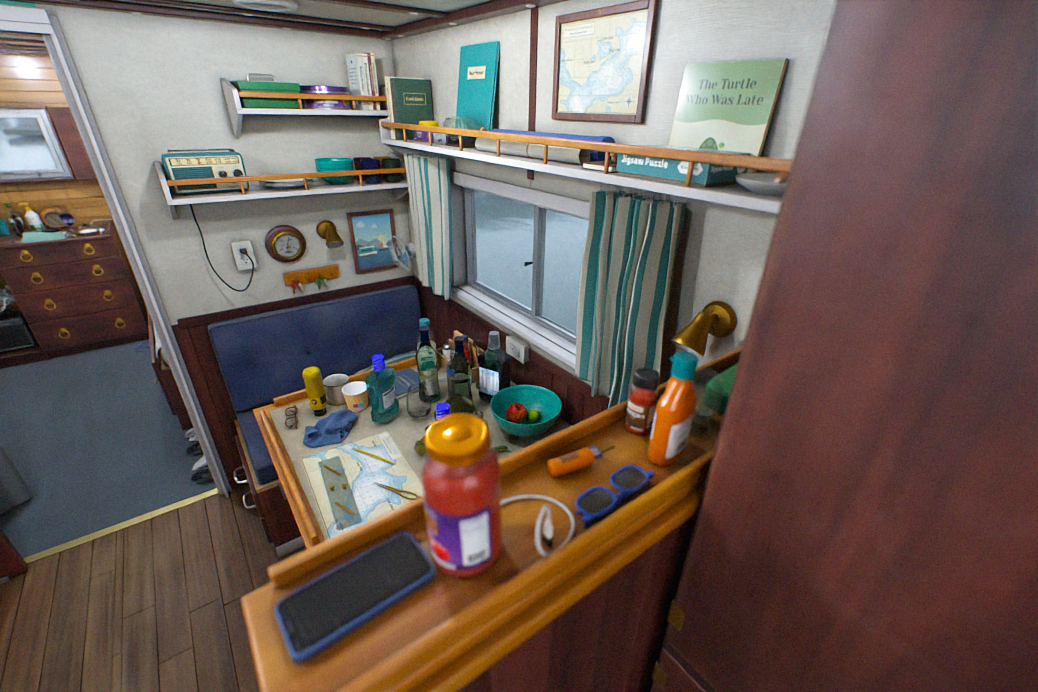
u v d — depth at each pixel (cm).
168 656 162.0
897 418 40.5
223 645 165.6
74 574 189.0
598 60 114.6
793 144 85.5
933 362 37.5
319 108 176.7
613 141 114.1
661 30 100.1
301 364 216.8
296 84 169.6
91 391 306.8
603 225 110.7
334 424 153.4
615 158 105.2
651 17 99.6
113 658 161.0
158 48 157.4
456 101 170.6
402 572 49.5
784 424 49.1
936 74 32.9
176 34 158.7
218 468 218.9
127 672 157.2
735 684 65.2
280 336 207.8
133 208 169.3
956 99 32.5
